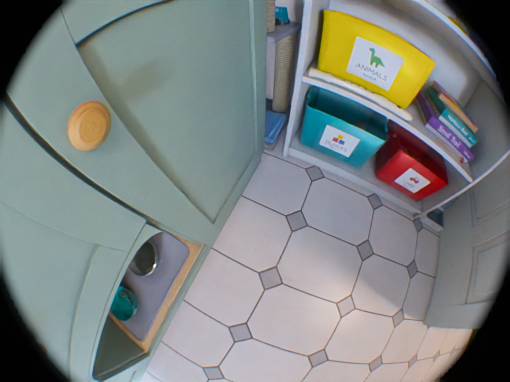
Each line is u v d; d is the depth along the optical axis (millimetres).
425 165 543
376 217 597
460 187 298
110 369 143
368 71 300
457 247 349
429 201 485
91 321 118
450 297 258
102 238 144
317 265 535
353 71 326
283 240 582
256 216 625
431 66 166
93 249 137
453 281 288
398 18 218
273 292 502
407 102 294
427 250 496
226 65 243
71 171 92
